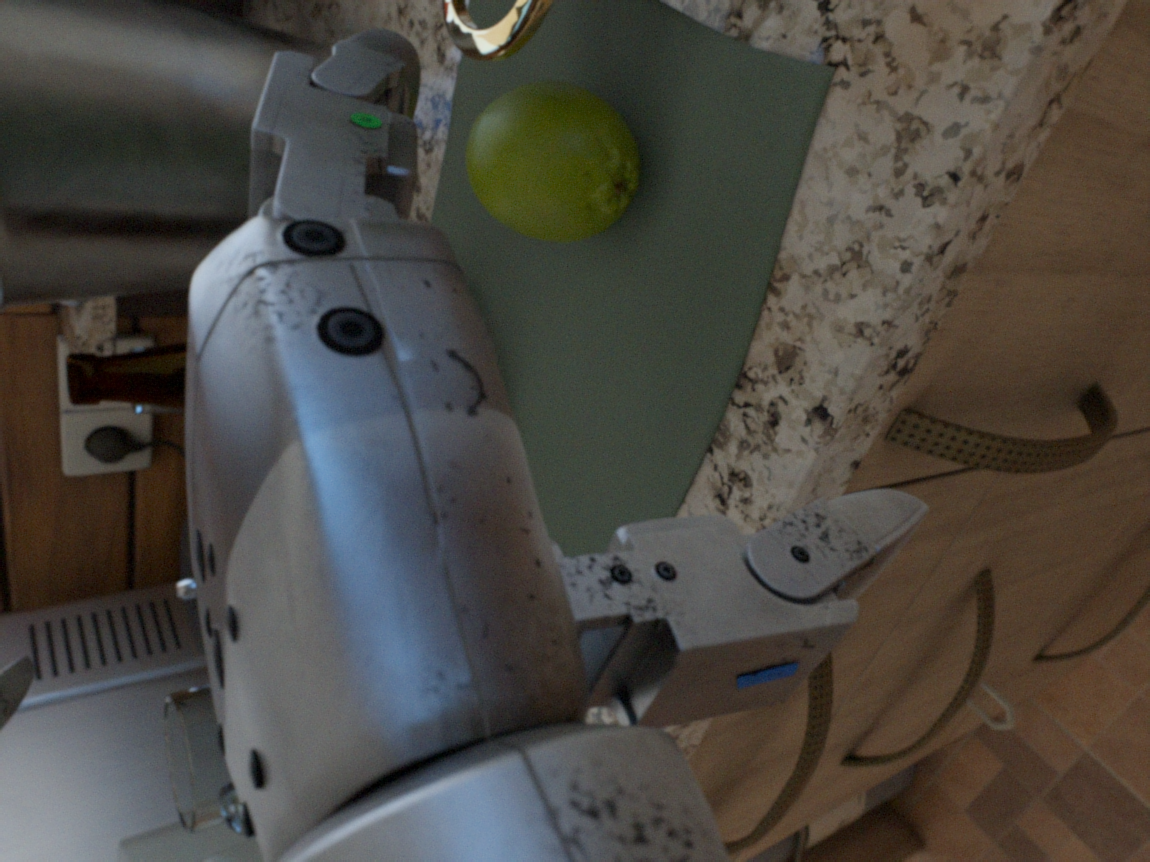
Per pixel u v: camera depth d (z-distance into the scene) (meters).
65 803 0.722
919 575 0.463
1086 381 0.424
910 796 1.309
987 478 0.430
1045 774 1.135
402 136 0.152
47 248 0.420
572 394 0.373
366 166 0.138
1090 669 1.077
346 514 0.090
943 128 0.225
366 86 0.157
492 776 0.079
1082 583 0.715
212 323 0.108
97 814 0.722
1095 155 0.293
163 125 0.426
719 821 0.539
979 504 0.450
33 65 0.386
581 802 0.079
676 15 0.301
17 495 0.878
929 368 0.321
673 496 0.323
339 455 0.092
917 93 0.231
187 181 0.441
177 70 0.432
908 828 1.311
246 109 0.455
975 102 0.218
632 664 0.129
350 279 0.108
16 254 0.413
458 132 0.435
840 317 0.257
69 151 0.401
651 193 0.320
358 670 0.087
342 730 0.085
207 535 0.114
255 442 0.095
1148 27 0.264
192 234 0.461
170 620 0.908
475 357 0.109
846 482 0.293
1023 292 0.326
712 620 0.124
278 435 0.093
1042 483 0.485
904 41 0.232
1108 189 0.314
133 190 0.426
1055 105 0.225
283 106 0.141
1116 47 0.260
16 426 0.835
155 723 0.806
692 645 0.119
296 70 0.153
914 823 1.307
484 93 0.412
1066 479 0.507
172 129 0.429
